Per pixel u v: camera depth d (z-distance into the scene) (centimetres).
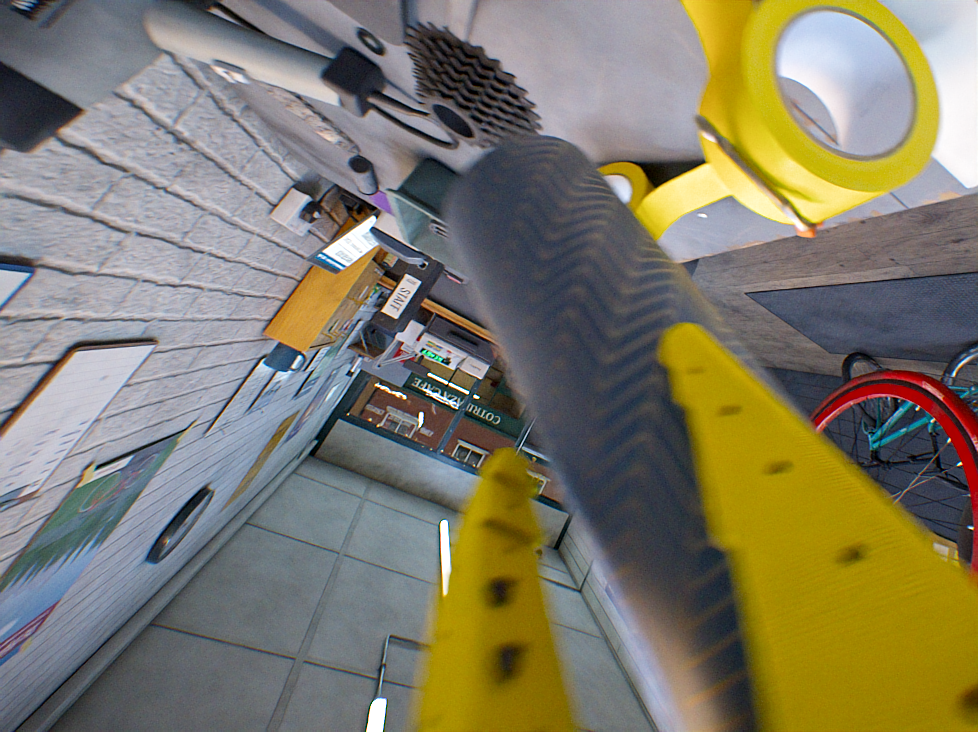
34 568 94.6
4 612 93.8
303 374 238.4
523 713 5.5
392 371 409.6
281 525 353.6
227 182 79.7
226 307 107.9
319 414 413.6
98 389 78.1
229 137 73.1
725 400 5.5
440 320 206.1
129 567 155.7
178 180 68.0
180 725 187.2
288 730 206.9
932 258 177.0
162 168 63.7
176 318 90.0
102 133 52.0
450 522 519.2
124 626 193.6
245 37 34.3
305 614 278.5
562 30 24.0
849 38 15.8
